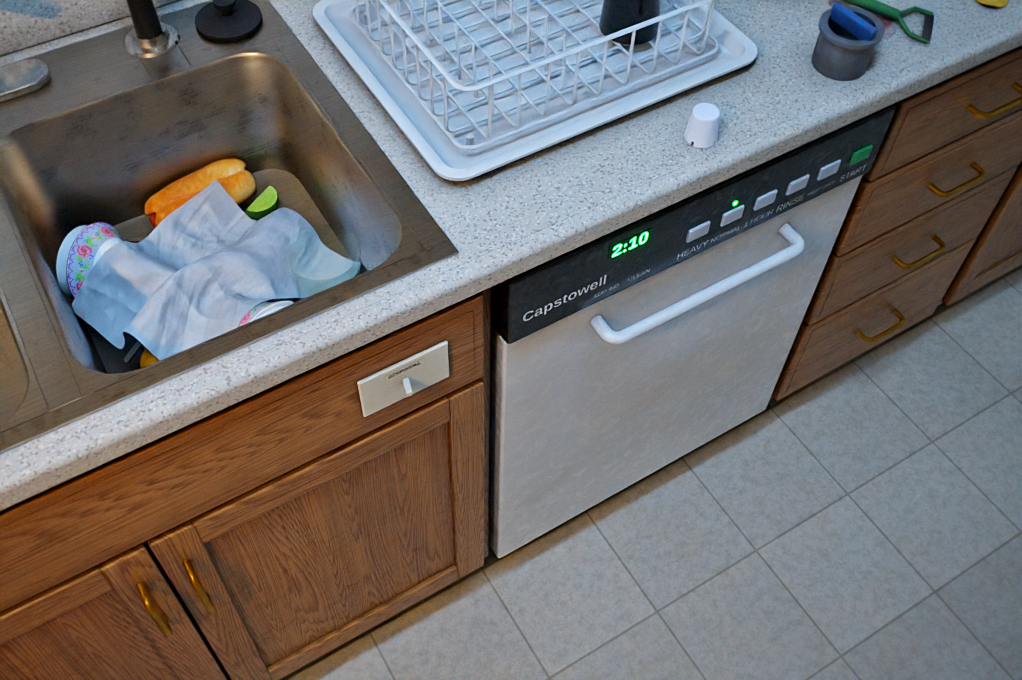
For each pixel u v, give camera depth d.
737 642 1.753
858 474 1.960
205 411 0.980
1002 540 1.879
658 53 1.287
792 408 2.051
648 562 1.841
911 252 1.734
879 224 1.574
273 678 1.565
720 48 1.295
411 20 1.277
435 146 1.174
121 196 1.321
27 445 0.927
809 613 1.787
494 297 1.181
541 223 1.107
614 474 1.723
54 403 0.951
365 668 1.716
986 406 2.061
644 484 1.939
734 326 1.551
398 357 1.117
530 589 1.806
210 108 1.304
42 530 0.997
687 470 1.959
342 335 1.014
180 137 1.309
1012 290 2.251
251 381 0.985
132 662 1.304
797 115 1.223
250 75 1.297
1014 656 1.746
